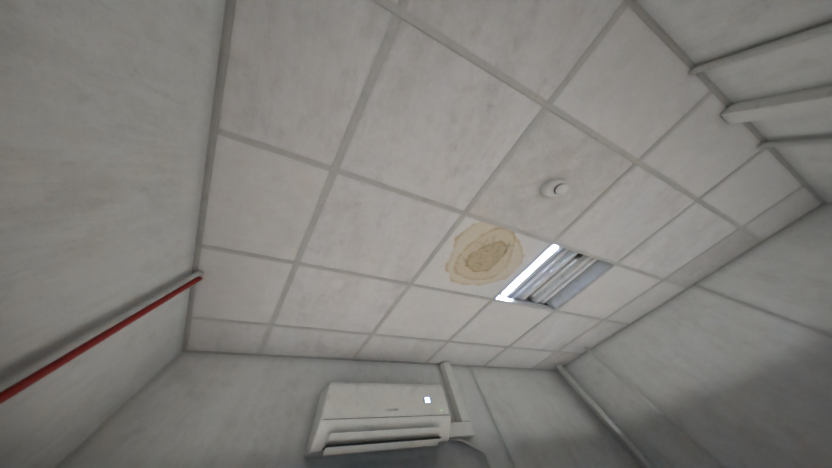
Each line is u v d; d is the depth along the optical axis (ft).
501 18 1.718
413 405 3.314
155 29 1.177
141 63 1.190
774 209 3.561
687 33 1.879
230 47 1.581
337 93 1.828
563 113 2.190
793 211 3.666
